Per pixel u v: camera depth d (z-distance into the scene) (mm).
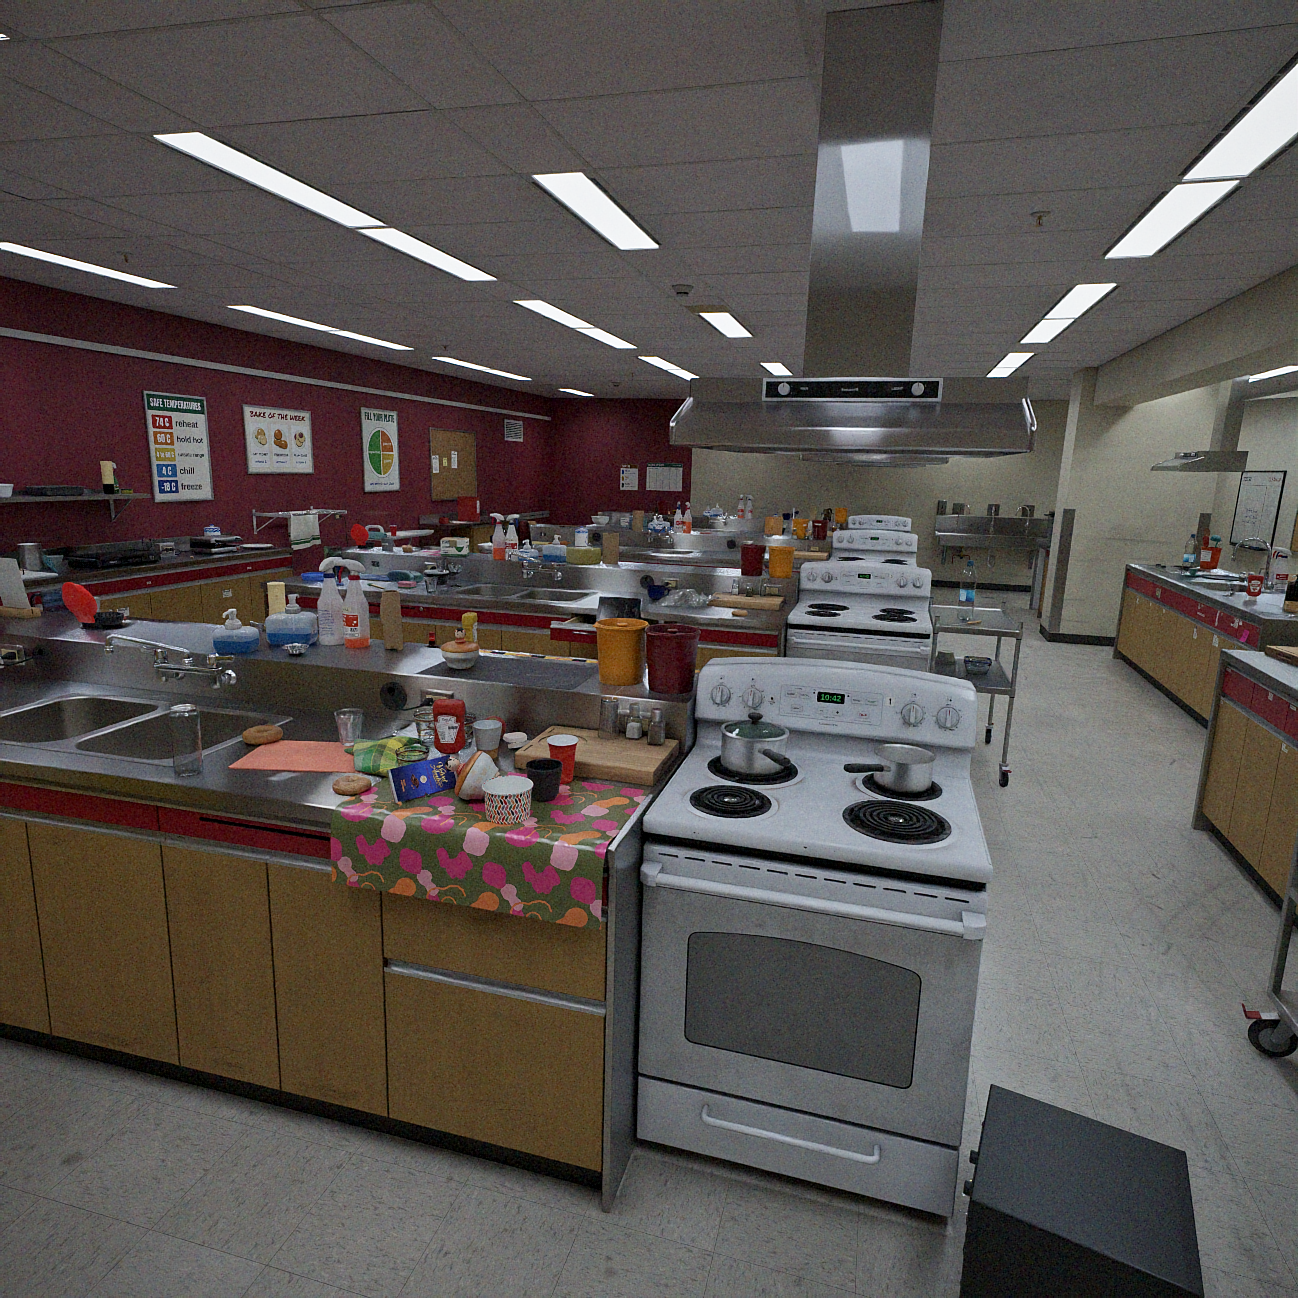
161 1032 2254
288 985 2104
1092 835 4104
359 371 8990
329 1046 2106
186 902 2143
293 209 3692
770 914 1903
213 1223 1927
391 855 1891
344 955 2038
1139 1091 2416
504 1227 1929
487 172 3129
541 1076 1948
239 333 7347
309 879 2023
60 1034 2360
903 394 1918
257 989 2134
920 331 6380
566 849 1780
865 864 1813
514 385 11898
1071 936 3203
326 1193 2006
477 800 1997
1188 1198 1635
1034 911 3375
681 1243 1901
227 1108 2256
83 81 2501
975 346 7078
